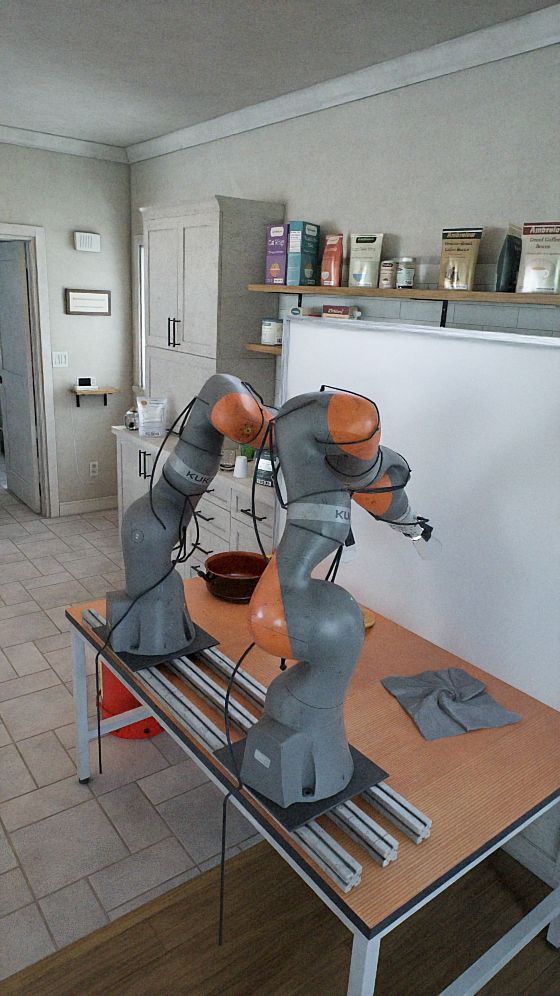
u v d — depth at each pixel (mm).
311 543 1330
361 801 1448
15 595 3859
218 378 1721
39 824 2235
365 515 2301
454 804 1454
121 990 1721
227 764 1471
